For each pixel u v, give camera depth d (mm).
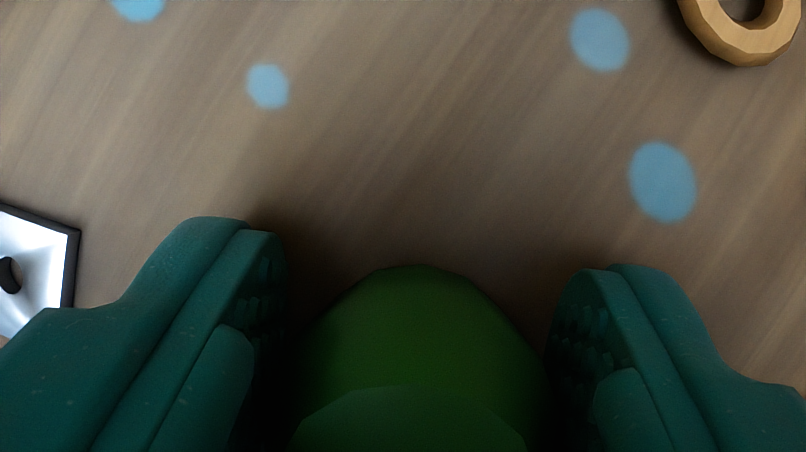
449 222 80
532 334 82
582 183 79
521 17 76
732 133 77
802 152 77
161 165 79
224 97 78
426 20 76
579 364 60
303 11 76
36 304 78
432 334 53
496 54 77
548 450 53
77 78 78
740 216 79
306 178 79
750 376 82
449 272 80
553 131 78
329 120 78
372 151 79
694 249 80
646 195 79
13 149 79
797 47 75
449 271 81
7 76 78
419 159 79
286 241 80
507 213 79
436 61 77
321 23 76
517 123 78
